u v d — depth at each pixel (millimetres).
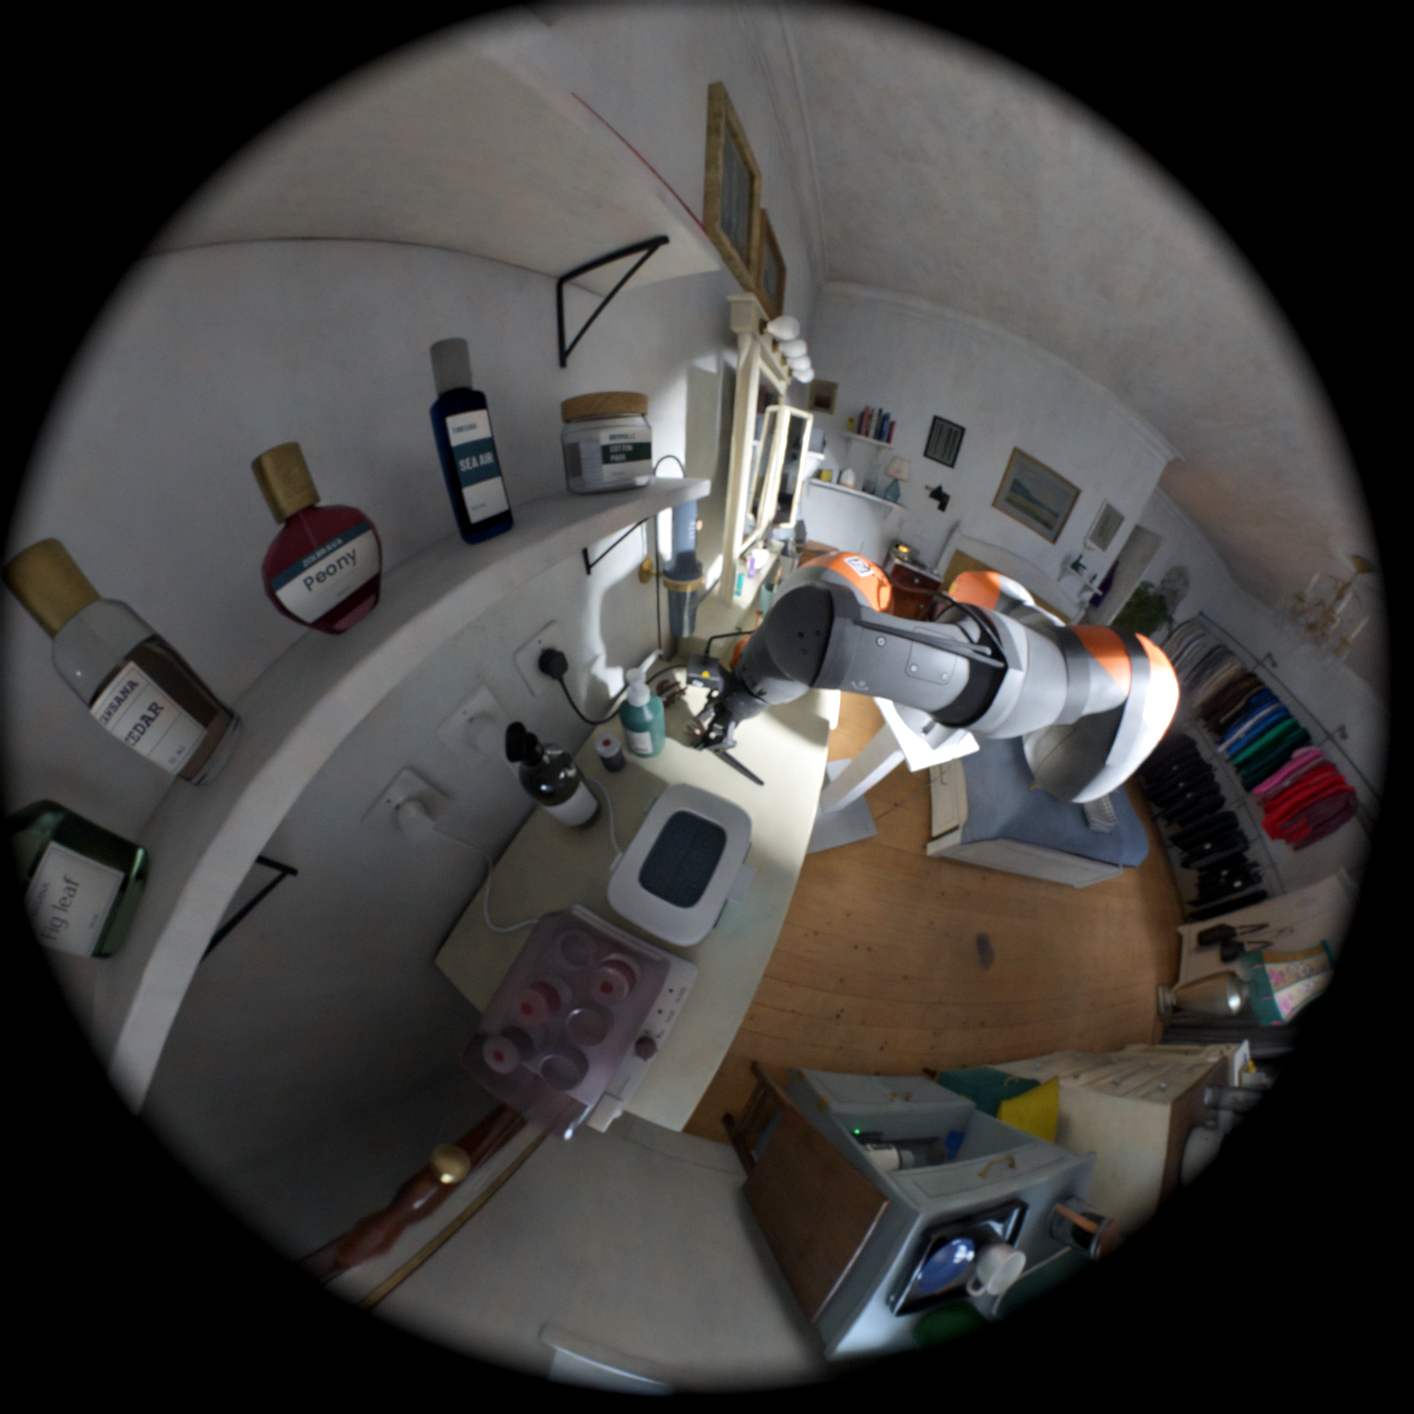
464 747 260
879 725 1549
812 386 1264
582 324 151
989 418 786
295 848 77
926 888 881
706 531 723
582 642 429
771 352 394
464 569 112
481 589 111
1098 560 748
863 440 1344
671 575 464
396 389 71
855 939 788
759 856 366
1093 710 105
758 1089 347
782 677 310
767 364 467
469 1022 268
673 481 273
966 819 834
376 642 73
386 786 174
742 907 316
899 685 207
